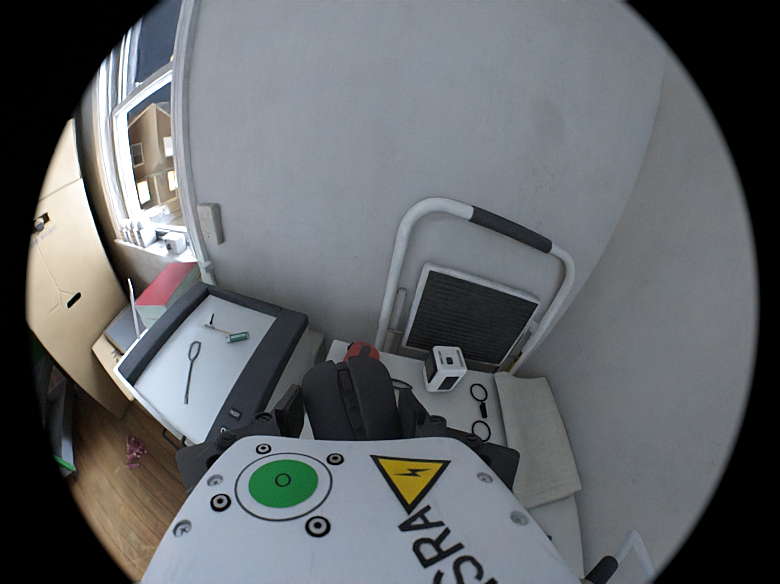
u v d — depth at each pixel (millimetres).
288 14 141
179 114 219
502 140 279
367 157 335
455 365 362
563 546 151
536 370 551
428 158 325
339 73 236
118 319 449
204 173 348
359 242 446
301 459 52
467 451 63
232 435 66
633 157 195
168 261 489
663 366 157
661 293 181
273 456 50
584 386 349
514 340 494
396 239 398
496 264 433
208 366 270
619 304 291
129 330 454
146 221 445
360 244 448
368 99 267
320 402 125
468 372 453
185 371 244
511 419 345
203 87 207
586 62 125
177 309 306
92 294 300
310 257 482
